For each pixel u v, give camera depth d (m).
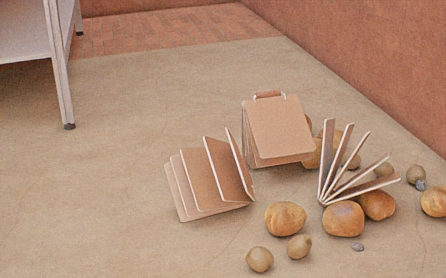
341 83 1.824
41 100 1.815
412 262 0.971
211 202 1.090
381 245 1.024
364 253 1.006
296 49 2.194
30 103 1.796
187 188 1.113
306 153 1.267
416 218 1.096
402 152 1.361
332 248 1.027
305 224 1.104
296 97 1.296
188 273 0.983
